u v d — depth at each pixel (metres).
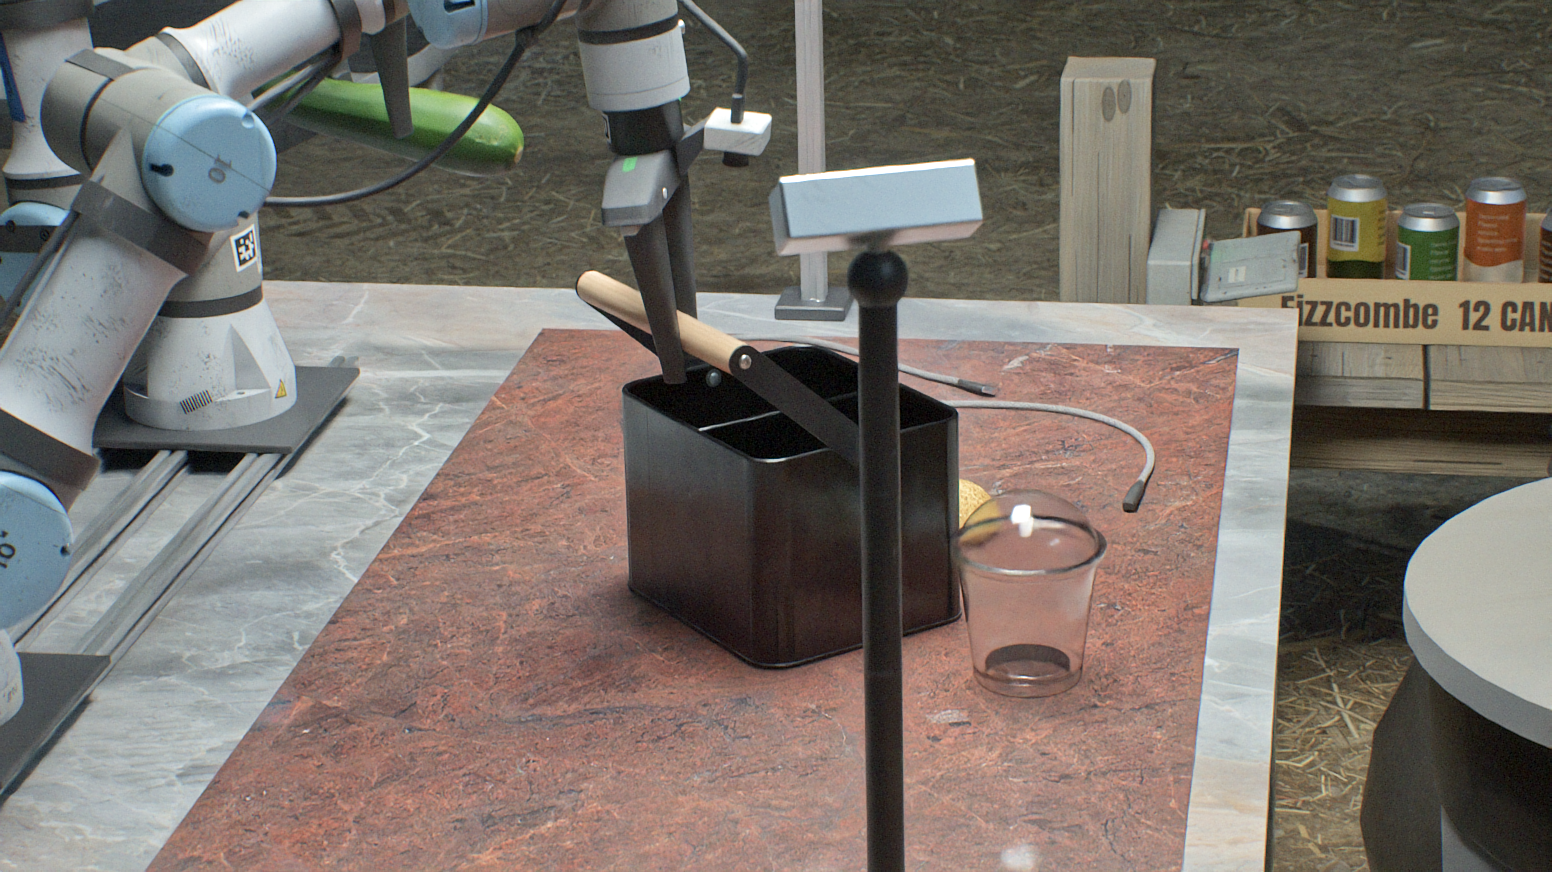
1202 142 6.208
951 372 2.705
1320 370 3.595
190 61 2.017
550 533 2.395
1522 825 2.272
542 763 2.041
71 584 2.312
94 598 2.310
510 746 2.064
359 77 3.699
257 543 2.398
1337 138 6.210
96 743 2.091
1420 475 4.577
